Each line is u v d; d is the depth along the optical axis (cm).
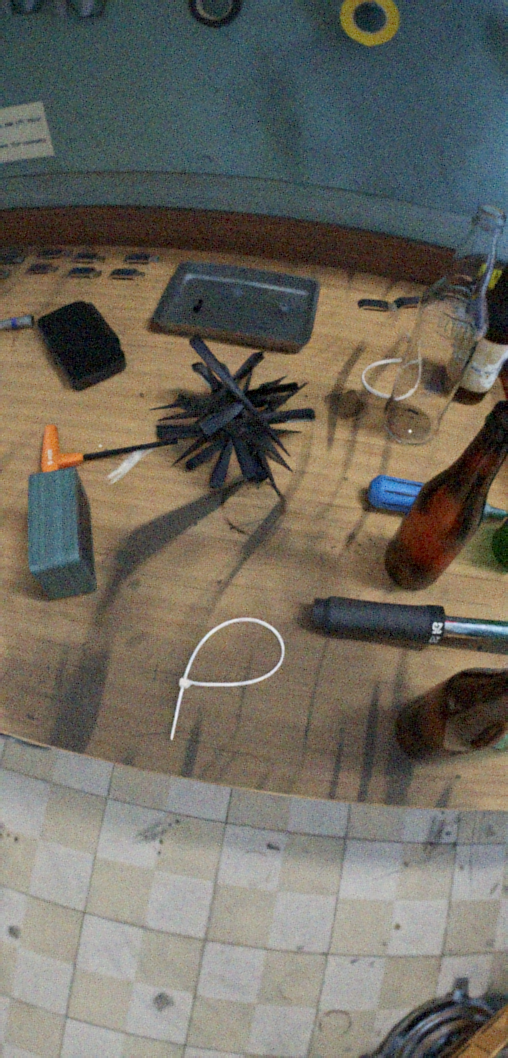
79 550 42.3
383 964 96.7
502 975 92.3
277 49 46.7
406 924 101.8
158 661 45.0
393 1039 82.8
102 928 100.4
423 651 45.8
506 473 55.9
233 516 52.2
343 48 45.2
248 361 56.2
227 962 97.6
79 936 98.9
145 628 46.4
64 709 42.5
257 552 50.3
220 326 65.6
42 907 101.8
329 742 41.8
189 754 41.1
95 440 56.4
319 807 117.1
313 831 114.2
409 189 60.5
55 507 43.8
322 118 54.1
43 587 44.2
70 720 42.1
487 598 48.4
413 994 92.0
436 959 96.5
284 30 44.3
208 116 56.1
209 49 47.6
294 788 39.9
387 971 95.7
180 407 55.6
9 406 58.9
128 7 42.8
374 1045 85.2
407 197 61.6
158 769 40.4
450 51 42.2
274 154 59.9
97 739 41.4
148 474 54.4
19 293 70.0
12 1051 80.2
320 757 41.2
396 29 39.3
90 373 58.6
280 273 68.5
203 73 50.6
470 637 43.5
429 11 38.4
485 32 38.7
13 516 51.6
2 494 52.8
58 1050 82.1
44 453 52.9
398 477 55.1
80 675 44.0
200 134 58.6
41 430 57.1
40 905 102.0
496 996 89.4
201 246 74.1
